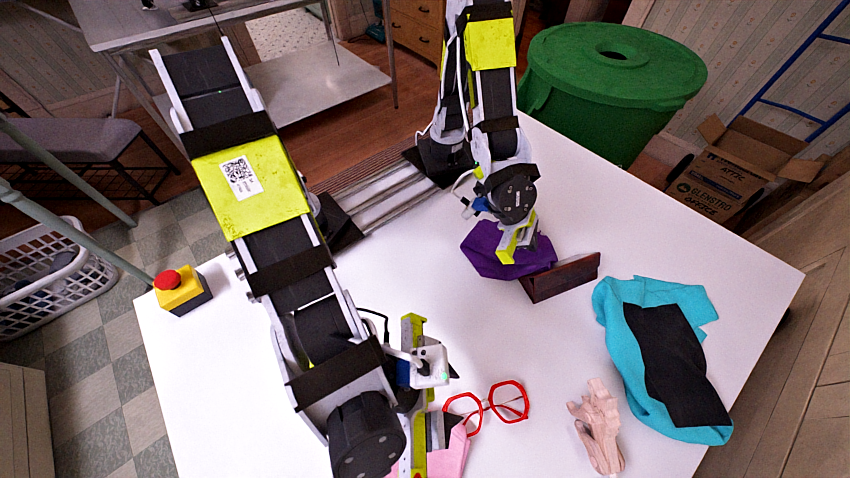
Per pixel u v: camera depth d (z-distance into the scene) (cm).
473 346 56.8
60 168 141.8
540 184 82.0
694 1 161.1
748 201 170.7
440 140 75.6
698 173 162.4
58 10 199.3
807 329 63.1
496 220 74.6
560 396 51.9
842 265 70.0
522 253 63.5
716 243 70.6
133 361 135.1
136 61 237.4
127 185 199.7
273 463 46.5
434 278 65.2
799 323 66.6
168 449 116.3
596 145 125.0
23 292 127.0
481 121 45.7
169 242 173.0
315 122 241.1
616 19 297.1
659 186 199.5
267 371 54.3
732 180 152.4
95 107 237.2
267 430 49.0
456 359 55.5
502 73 45.3
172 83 24.6
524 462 46.6
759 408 57.1
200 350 56.4
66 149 153.4
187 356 55.8
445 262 67.6
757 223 152.1
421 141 86.2
